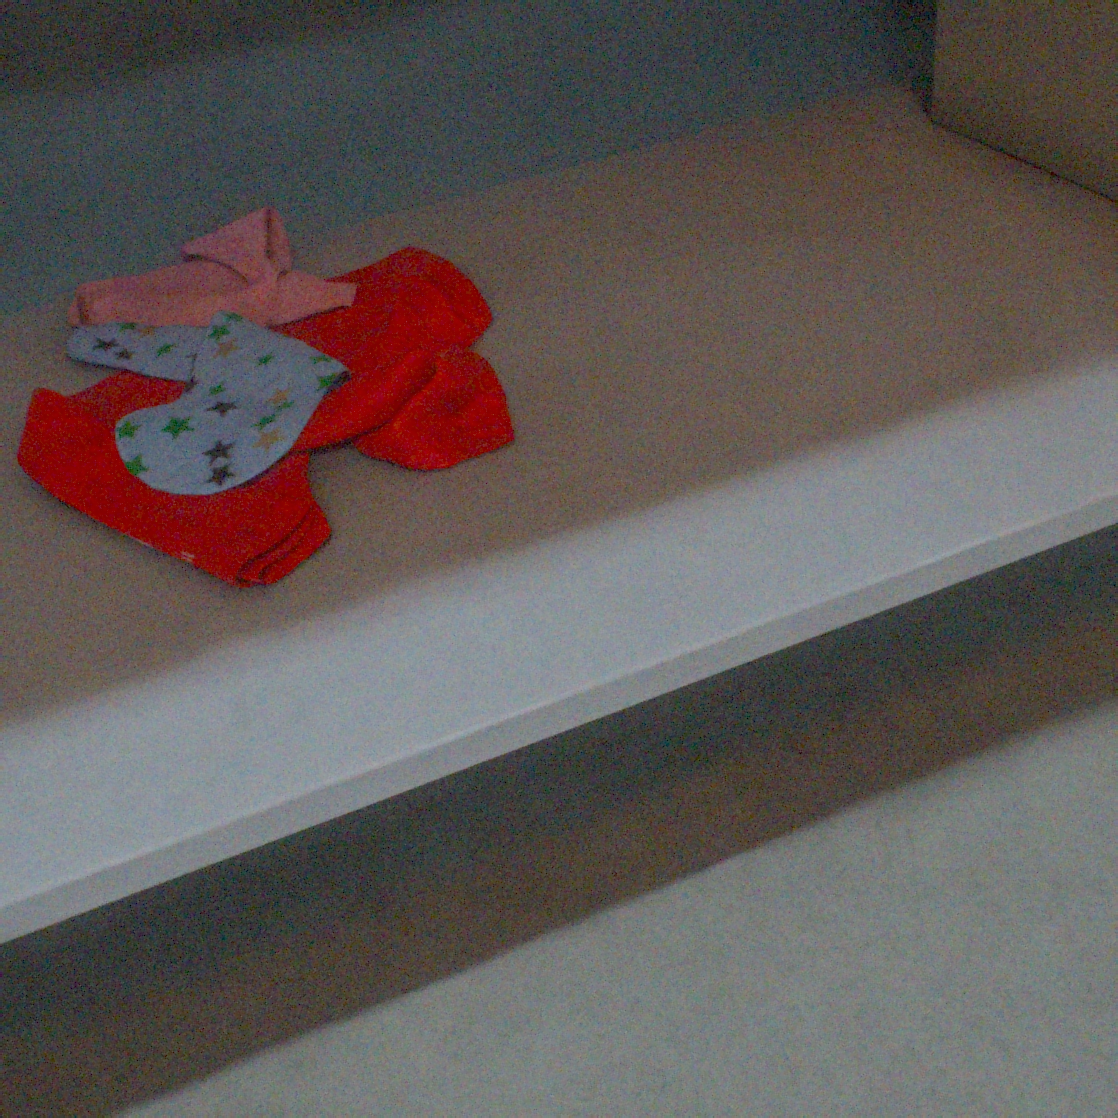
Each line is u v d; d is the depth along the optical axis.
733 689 0.725
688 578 0.457
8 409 0.624
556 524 0.493
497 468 0.530
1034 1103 0.515
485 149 0.853
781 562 0.458
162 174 0.782
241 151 0.792
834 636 0.751
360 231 0.754
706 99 0.895
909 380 0.547
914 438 0.511
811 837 0.635
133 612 0.479
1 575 0.509
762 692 0.721
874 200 0.703
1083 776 0.646
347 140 0.814
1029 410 0.518
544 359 0.601
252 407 0.564
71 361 0.659
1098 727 0.671
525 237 0.719
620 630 0.438
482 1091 0.547
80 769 0.414
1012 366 0.547
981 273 0.619
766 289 0.632
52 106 0.737
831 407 0.537
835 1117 0.520
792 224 0.691
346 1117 0.544
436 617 0.456
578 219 0.730
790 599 0.441
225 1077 0.566
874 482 0.491
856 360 0.566
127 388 0.622
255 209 0.816
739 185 0.743
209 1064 0.572
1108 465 0.482
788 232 0.683
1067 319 0.574
